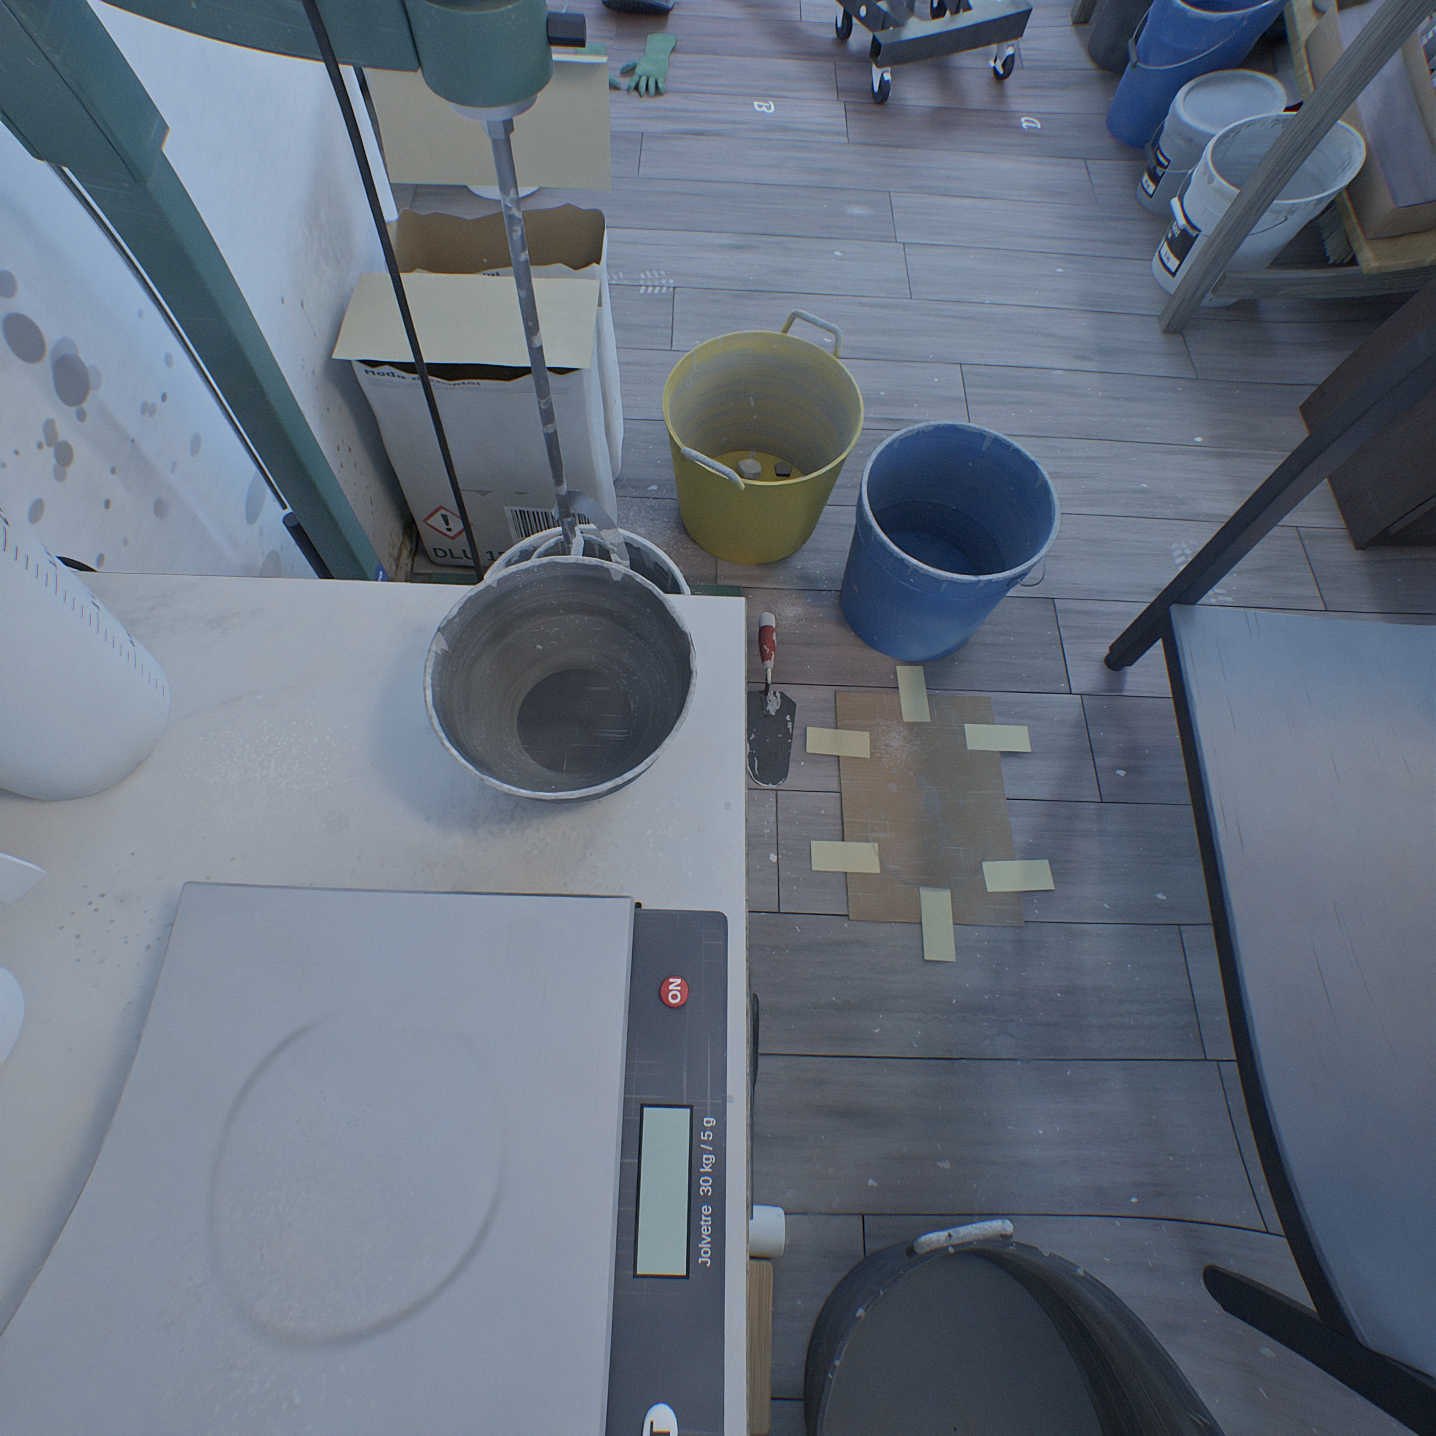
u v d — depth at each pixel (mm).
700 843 538
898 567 1275
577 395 1180
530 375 1152
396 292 587
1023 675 1516
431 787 548
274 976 450
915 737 1450
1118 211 2128
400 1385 377
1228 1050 1245
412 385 1168
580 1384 378
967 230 2065
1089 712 1488
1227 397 1848
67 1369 384
